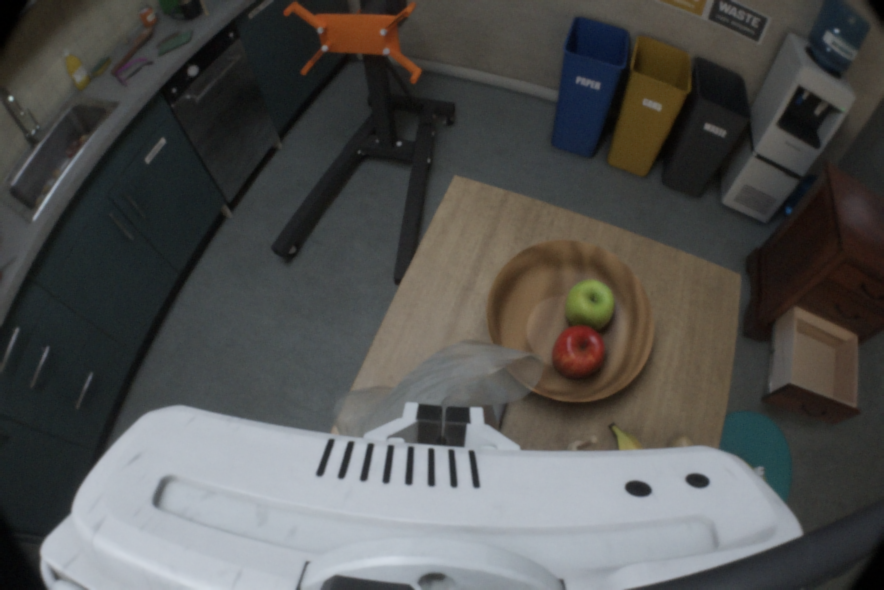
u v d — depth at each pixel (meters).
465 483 0.112
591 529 0.096
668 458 0.124
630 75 1.650
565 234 0.775
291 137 2.285
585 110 1.898
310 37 2.046
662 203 2.032
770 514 0.082
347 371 1.701
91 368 1.346
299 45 1.993
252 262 1.933
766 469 0.807
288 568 0.074
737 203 1.951
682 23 1.612
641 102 1.719
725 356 0.662
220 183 1.846
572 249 0.695
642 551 0.087
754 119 1.689
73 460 1.266
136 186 1.374
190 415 0.126
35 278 1.004
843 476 1.344
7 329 0.905
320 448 0.122
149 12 1.399
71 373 1.241
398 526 0.096
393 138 1.983
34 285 1.004
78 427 1.295
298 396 1.656
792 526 0.074
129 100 1.196
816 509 1.300
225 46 1.514
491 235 0.777
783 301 1.436
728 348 0.668
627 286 0.673
